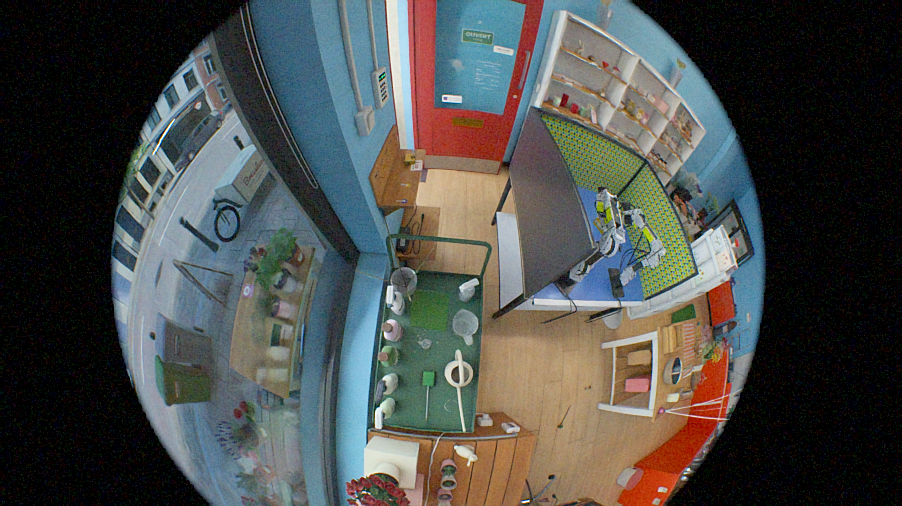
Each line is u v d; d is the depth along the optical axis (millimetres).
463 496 653
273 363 779
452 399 896
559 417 1307
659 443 827
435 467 747
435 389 915
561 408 1342
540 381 1457
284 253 810
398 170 972
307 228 1981
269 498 299
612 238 700
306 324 1386
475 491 668
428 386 908
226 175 1560
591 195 1359
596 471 950
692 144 688
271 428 605
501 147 1930
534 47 923
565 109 1333
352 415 834
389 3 567
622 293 1020
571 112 1324
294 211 2078
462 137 1879
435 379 935
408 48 1028
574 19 432
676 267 705
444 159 2165
